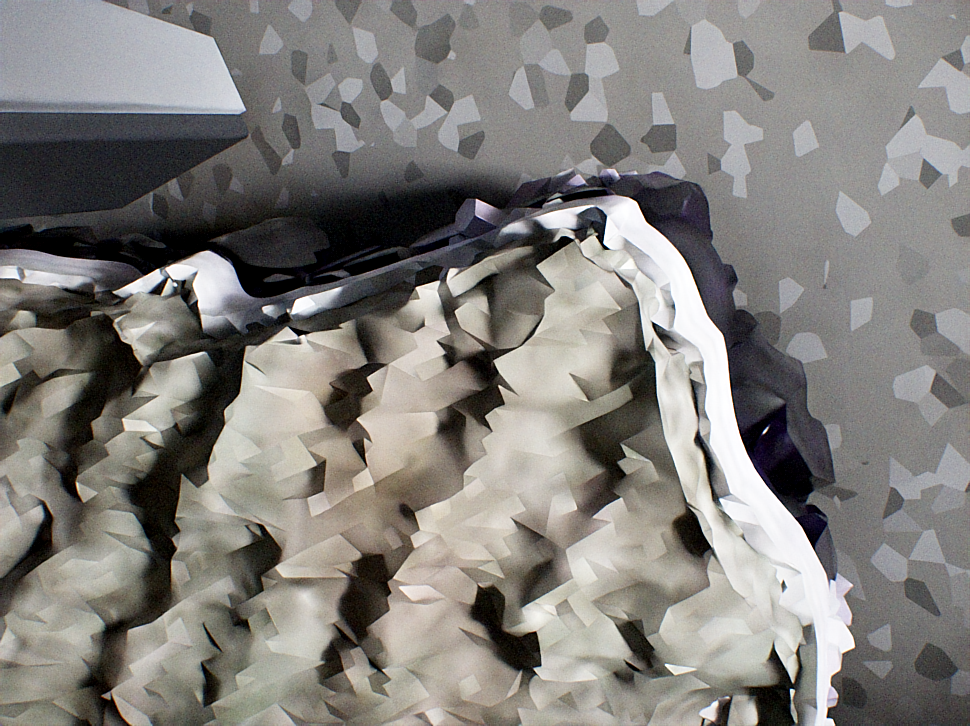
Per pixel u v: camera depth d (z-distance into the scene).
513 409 0.085
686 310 0.087
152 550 0.096
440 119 0.117
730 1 0.101
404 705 0.090
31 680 0.098
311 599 0.091
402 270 0.096
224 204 0.132
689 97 0.105
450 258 0.094
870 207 0.100
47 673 0.098
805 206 0.102
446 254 0.094
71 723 0.099
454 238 0.098
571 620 0.084
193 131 0.113
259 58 0.125
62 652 0.097
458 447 0.087
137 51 0.109
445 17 0.114
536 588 0.085
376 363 0.088
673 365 0.085
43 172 0.104
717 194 0.106
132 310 0.101
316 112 0.123
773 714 0.086
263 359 0.089
